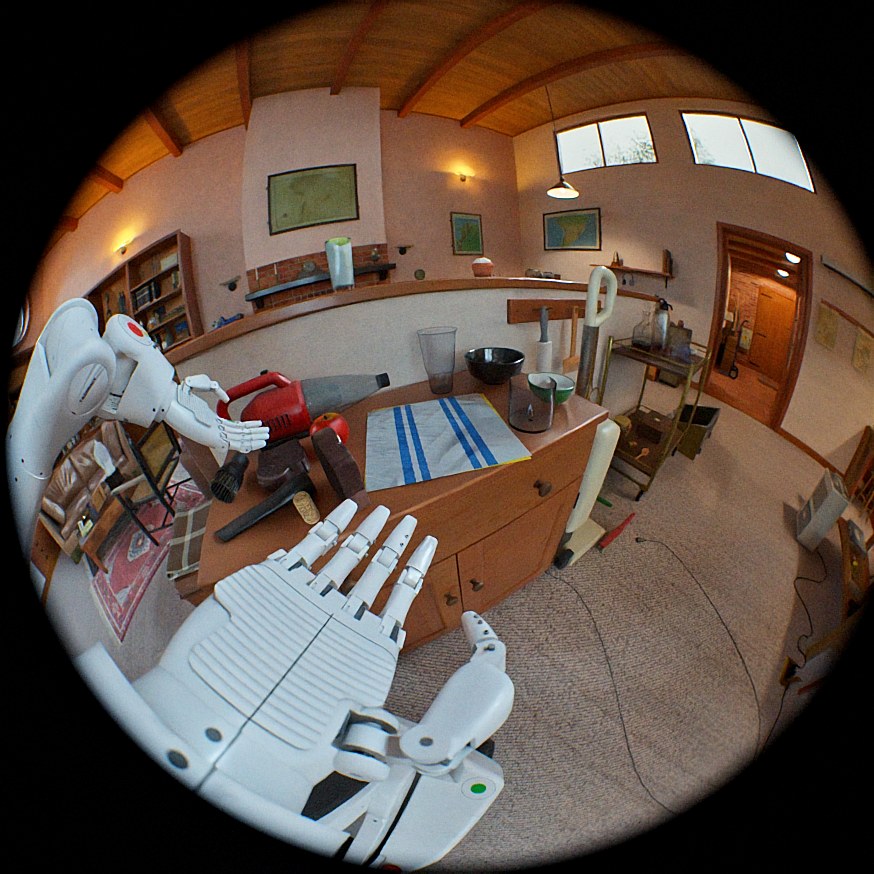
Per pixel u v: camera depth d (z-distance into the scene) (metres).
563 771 0.228
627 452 1.257
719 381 2.730
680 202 1.492
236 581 0.062
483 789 0.134
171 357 0.318
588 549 0.991
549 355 0.794
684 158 0.996
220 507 0.310
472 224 3.478
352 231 2.315
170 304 1.724
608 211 2.425
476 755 0.246
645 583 0.791
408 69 0.842
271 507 0.296
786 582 0.387
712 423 1.243
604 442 0.650
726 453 1.373
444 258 3.588
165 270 1.306
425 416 0.523
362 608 0.105
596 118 1.441
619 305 1.069
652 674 0.451
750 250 1.703
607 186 2.180
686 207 1.468
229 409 0.464
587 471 0.713
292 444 0.413
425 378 0.719
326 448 0.283
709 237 1.447
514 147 2.879
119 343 0.088
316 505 0.327
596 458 0.677
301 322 0.485
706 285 1.809
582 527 1.033
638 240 2.315
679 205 1.530
